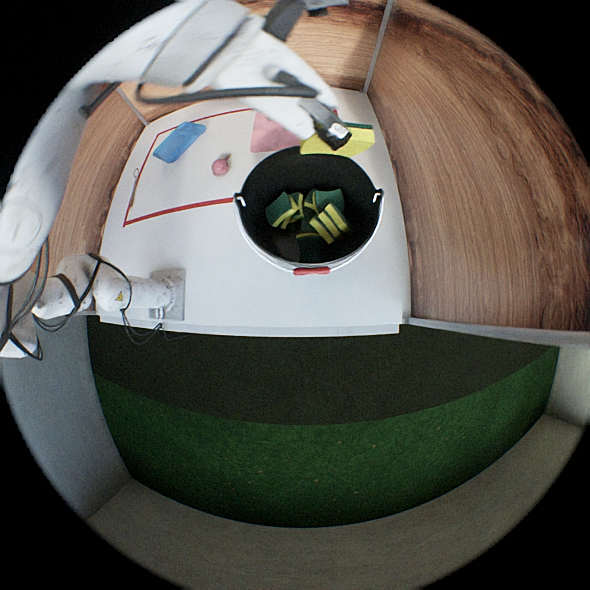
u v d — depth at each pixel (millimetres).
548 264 115
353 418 1374
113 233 630
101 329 1404
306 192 593
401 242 625
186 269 618
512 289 205
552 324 105
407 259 622
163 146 654
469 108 169
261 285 616
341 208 527
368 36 267
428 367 1397
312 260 547
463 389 1379
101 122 303
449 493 1218
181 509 1139
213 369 1396
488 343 1404
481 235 278
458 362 1397
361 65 482
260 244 438
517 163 125
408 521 1024
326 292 615
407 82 326
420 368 1397
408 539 684
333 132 111
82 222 460
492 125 137
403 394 1384
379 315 611
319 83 75
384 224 628
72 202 356
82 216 451
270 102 79
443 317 431
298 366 1401
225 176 639
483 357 1396
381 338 1413
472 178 263
